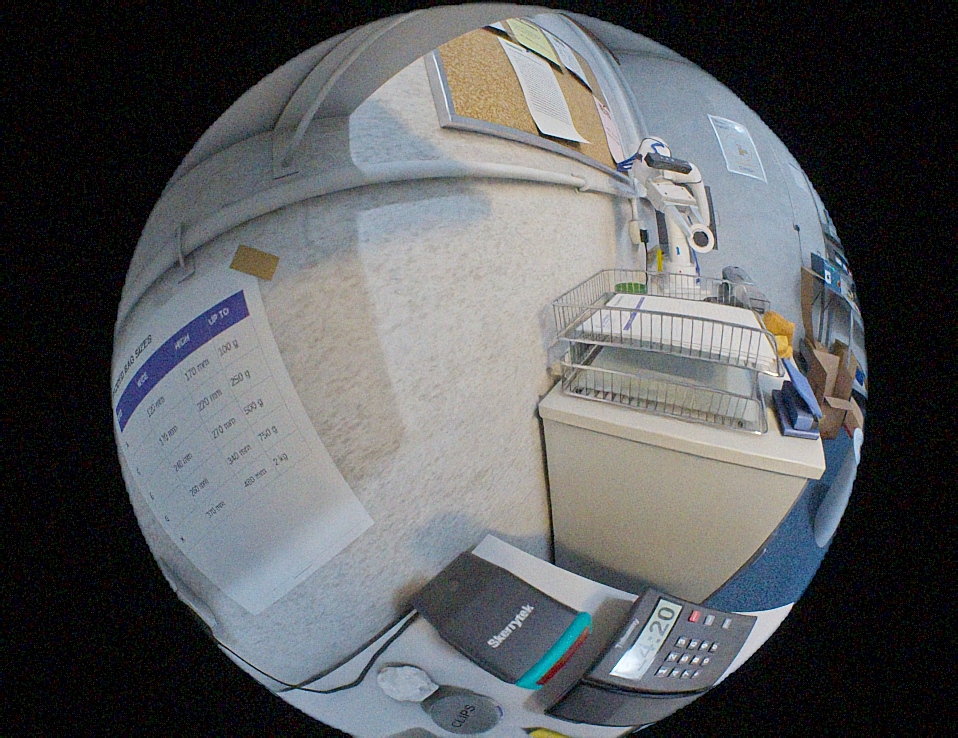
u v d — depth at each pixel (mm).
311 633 196
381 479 276
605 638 204
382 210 223
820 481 588
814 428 192
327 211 184
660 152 407
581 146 485
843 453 501
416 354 289
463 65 204
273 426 182
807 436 201
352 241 210
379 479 274
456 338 328
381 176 191
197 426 125
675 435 324
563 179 413
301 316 191
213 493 134
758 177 980
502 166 295
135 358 63
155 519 64
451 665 205
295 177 149
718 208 1505
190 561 91
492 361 384
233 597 123
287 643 161
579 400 439
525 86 302
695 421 326
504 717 127
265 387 174
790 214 907
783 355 375
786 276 1288
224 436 146
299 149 138
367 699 138
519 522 532
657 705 60
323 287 201
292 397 194
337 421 232
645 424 357
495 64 240
